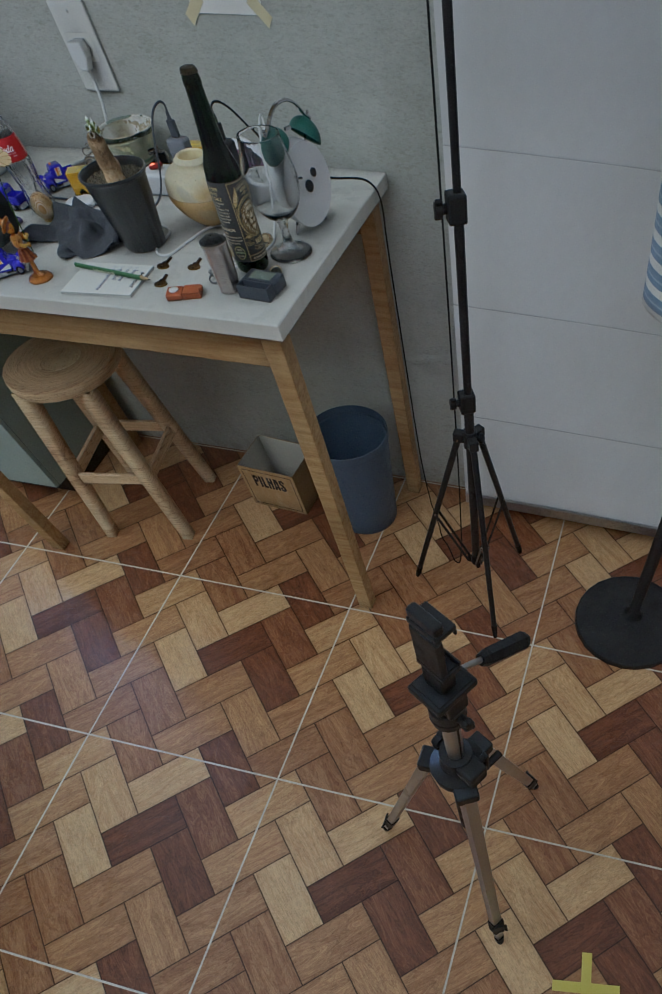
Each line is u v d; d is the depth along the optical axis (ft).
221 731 4.554
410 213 3.548
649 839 4.213
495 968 3.855
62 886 4.059
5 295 2.840
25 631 4.944
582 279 3.363
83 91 3.264
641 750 4.498
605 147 2.769
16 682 4.736
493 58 2.554
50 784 4.370
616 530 5.412
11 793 4.340
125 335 3.026
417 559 5.260
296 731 4.555
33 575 5.195
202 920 3.971
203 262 2.934
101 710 4.629
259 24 2.845
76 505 5.547
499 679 4.751
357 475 4.667
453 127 2.219
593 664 4.812
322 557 5.269
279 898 4.034
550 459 4.638
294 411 3.223
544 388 4.079
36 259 2.974
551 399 4.146
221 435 5.724
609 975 3.838
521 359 3.917
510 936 3.938
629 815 4.286
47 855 4.148
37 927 3.943
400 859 4.149
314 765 4.439
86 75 3.167
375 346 4.464
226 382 5.102
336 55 2.907
